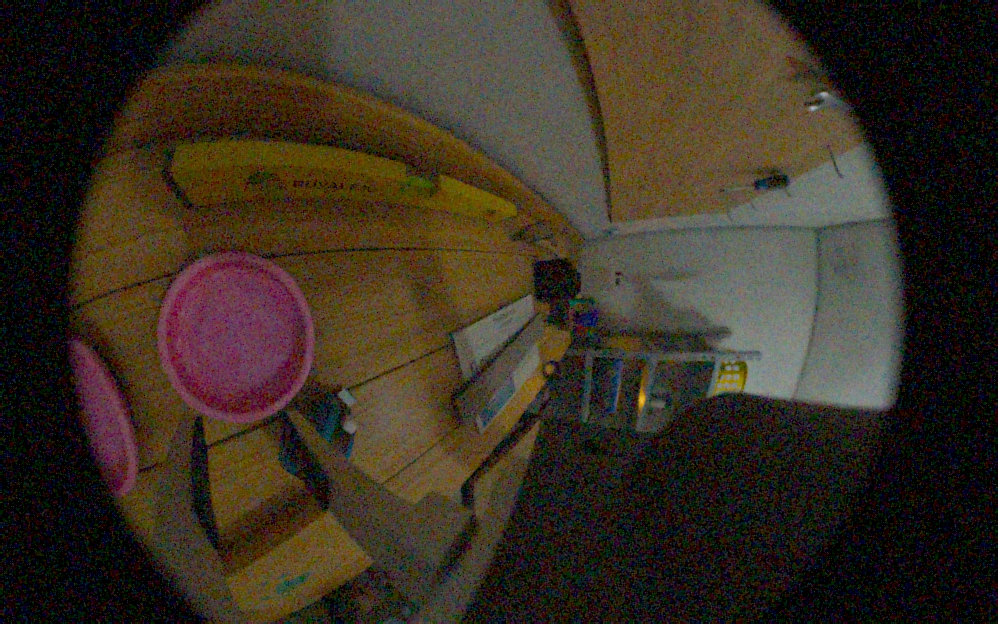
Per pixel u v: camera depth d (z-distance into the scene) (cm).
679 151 16.2
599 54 6.2
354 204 15.6
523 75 10.4
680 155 17.1
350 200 15.2
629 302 104.5
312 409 11.7
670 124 11.7
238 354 7.3
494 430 35.7
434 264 24.8
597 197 43.6
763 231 38.8
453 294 27.6
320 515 7.8
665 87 7.0
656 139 15.5
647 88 8.1
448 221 26.7
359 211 16.2
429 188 20.1
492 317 34.3
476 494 30.2
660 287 90.2
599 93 10.6
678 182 25.9
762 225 37.9
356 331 16.6
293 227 11.2
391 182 14.8
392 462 17.9
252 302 8.4
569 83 10.9
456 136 19.4
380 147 15.4
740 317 58.1
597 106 13.5
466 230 29.9
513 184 30.9
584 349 96.9
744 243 49.6
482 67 9.4
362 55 5.6
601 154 23.8
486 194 25.9
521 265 45.9
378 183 14.3
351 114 9.6
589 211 56.3
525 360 45.4
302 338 11.2
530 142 21.9
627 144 18.3
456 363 27.8
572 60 8.0
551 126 18.2
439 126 16.9
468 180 27.7
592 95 12.0
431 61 8.1
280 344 10.2
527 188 34.6
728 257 58.5
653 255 89.0
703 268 70.5
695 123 9.7
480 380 29.5
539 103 14.2
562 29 5.1
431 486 21.9
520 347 40.8
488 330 33.3
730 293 61.2
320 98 6.6
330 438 9.2
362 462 15.1
